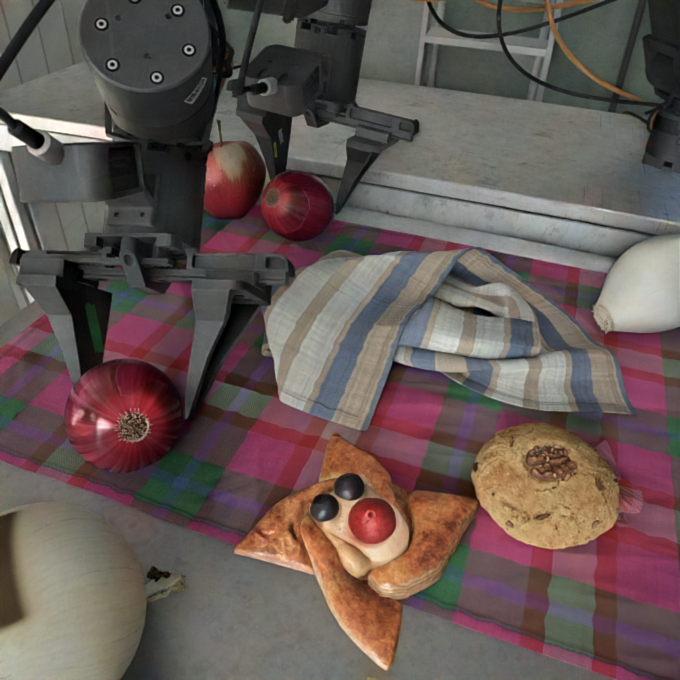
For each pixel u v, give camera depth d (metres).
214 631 0.270
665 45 0.552
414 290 0.463
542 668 0.260
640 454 0.359
